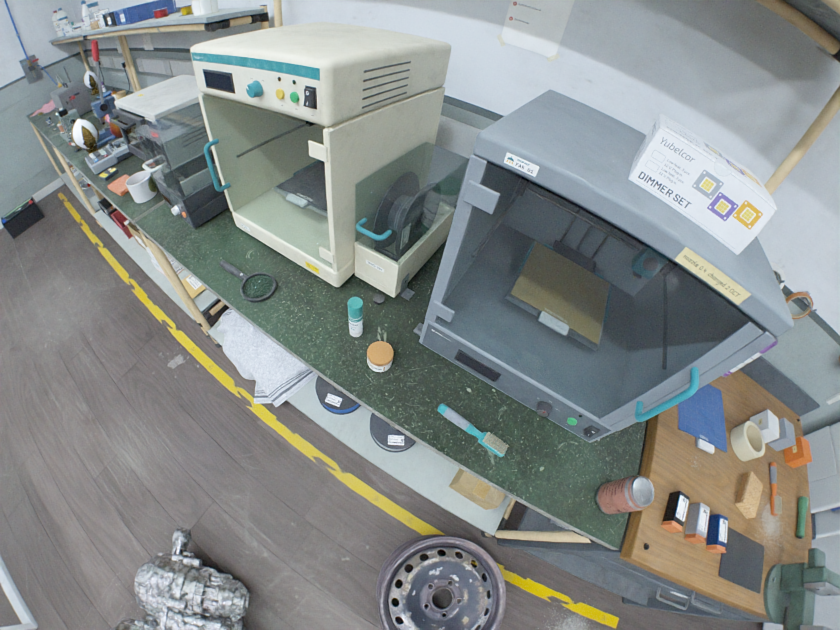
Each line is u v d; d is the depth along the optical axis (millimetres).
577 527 505
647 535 480
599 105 626
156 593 640
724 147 509
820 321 546
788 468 576
